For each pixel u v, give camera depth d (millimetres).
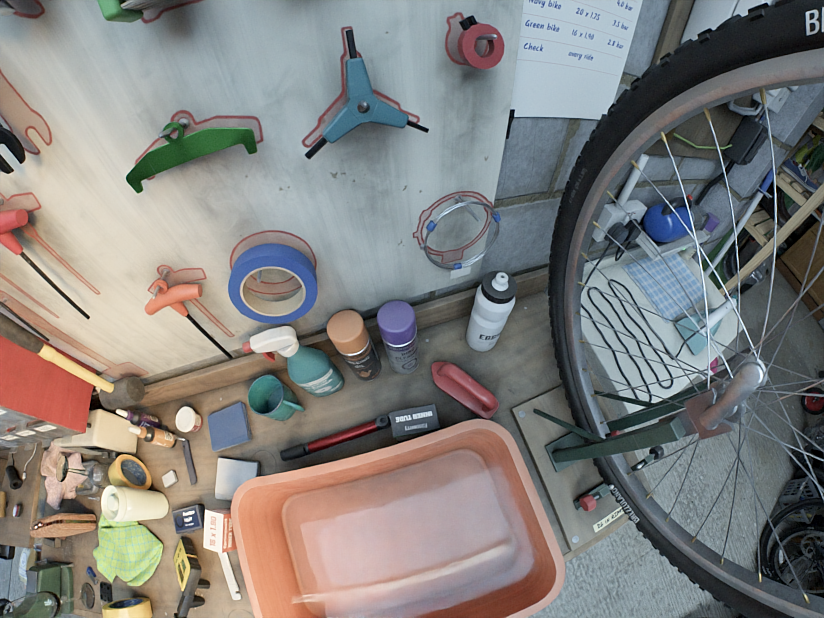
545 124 320
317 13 136
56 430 263
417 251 408
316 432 530
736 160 395
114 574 275
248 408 557
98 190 159
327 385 529
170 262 266
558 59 236
